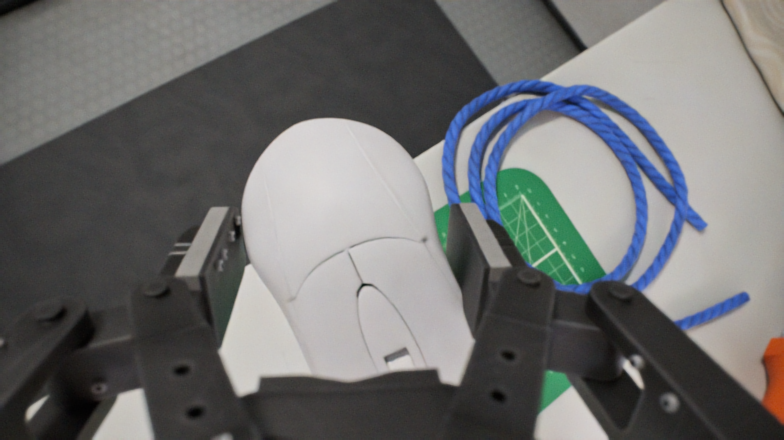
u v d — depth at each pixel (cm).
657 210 31.9
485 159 29.8
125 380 9.4
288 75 120.3
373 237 11.5
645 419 8.4
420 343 12.6
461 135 29.8
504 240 12.6
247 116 115.7
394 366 12.6
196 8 119.0
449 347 12.9
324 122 13.2
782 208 34.4
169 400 6.5
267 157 12.9
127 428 22.6
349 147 12.2
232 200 110.8
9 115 104.1
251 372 24.3
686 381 7.7
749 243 33.1
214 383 6.8
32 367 7.6
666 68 34.7
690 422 7.3
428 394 7.5
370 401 7.3
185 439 5.9
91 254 101.7
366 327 11.9
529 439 6.1
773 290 32.7
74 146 105.6
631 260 29.6
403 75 127.3
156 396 6.5
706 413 7.2
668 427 7.8
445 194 28.7
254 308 25.0
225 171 111.8
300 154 12.2
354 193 11.6
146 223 105.5
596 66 33.3
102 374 9.1
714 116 34.8
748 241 33.1
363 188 11.7
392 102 125.0
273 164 12.4
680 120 34.0
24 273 98.1
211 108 114.2
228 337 24.4
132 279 102.6
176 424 6.1
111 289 101.3
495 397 6.9
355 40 126.3
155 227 105.7
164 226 106.3
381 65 126.6
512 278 10.2
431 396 7.5
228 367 24.1
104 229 103.4
